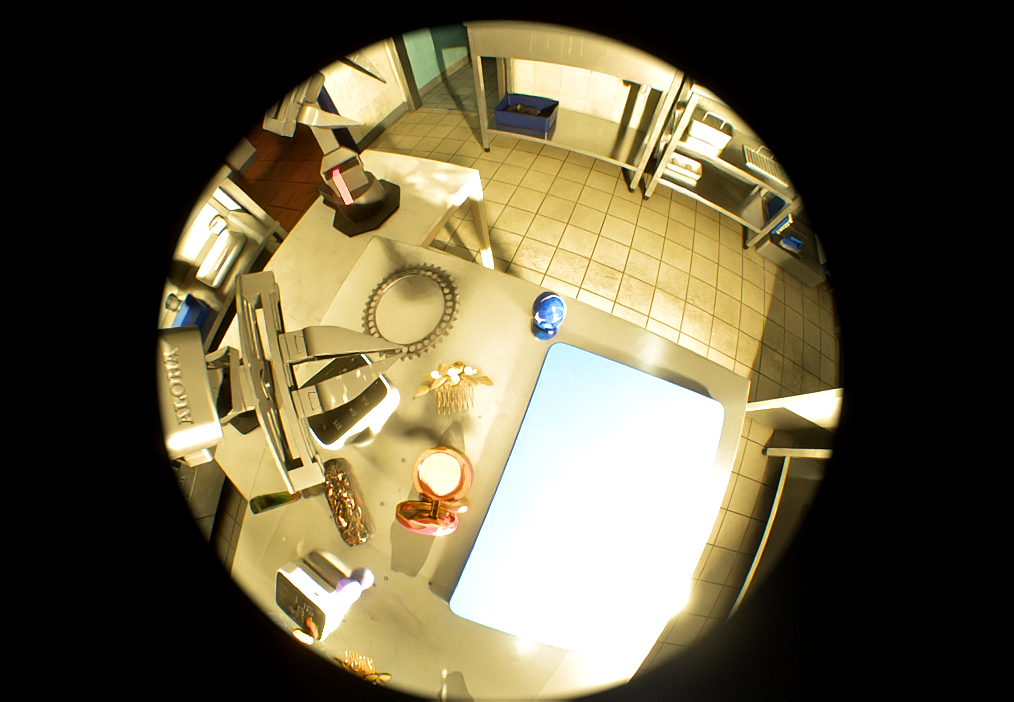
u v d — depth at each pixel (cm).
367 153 71.2
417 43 151.5
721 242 138.9
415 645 27.2
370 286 40.6
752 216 120.7
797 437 103.6
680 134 97.7
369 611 28.8
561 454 31.7
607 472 30.7
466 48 200.1
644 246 140.0
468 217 151.2
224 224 100.8
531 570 28.4
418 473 32.4
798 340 120.2
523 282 38.9
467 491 32.7
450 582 29.7
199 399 6.2
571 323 37.0
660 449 30.8
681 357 34.9
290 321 57.3
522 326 37.3
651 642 25.2
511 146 166.8
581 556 28.4
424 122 183.9
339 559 30.9
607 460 31.1
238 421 51.2
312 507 32.9
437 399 35.7
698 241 139.6
